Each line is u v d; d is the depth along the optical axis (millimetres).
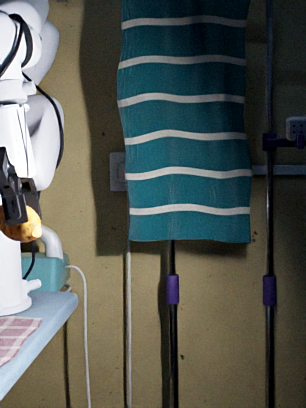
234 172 1454
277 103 1656
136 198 1481
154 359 1779
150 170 1467
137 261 1750
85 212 1750
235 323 1740
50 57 1557
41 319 1377
